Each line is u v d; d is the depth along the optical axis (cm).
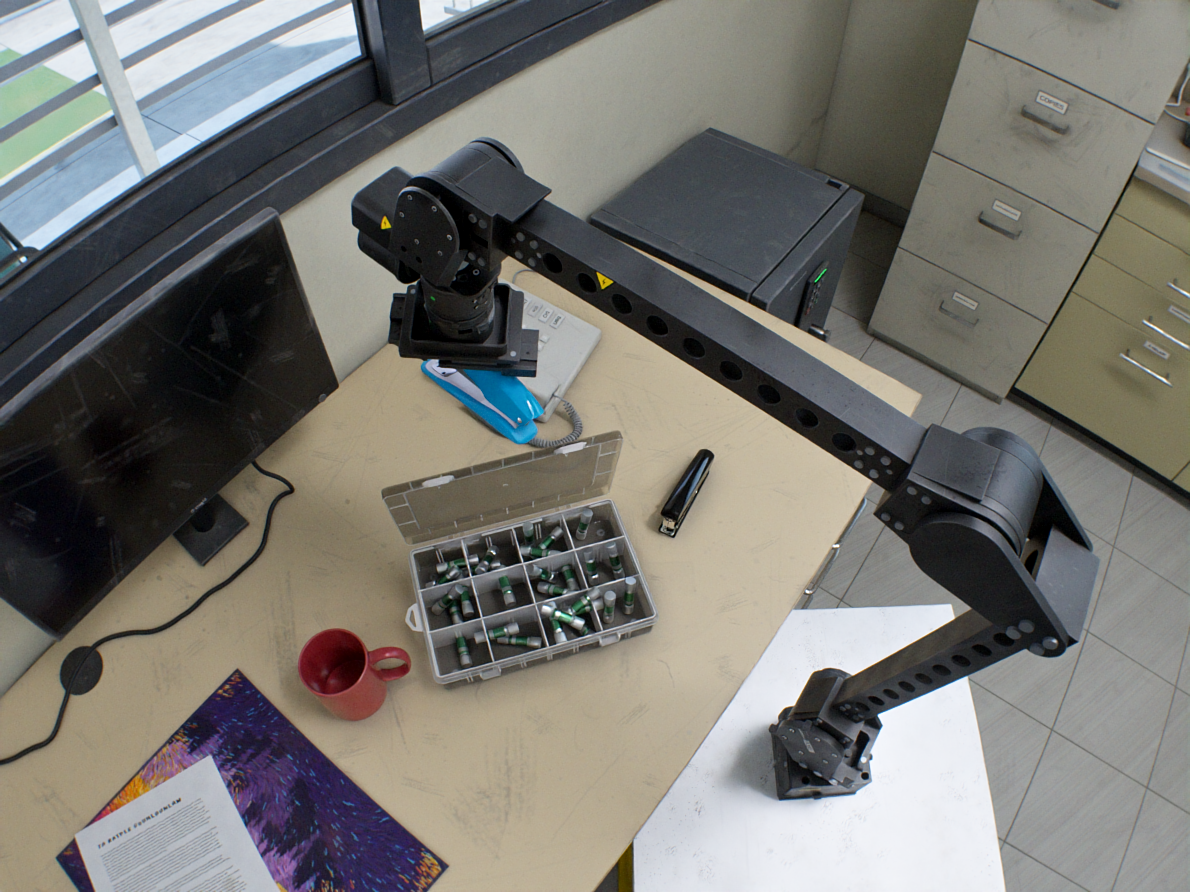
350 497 103.1
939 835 80.0
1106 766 147.7
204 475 85.7
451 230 47.4
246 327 80.3
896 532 44.5
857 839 80.3
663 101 155.2
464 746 83.5
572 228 48.0
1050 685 160.5
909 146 236.7
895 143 239.3
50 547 69.7
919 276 198.8
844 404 43.7
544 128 127.4
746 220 152.5
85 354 63.9
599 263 46.7
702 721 85.8
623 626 87.7
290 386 91.2
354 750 82.6
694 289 46.7
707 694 87.8
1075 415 196.0
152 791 77.2
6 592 66.4
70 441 66.6
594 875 75.3
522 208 46.8
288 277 81.9
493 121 115.6
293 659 88.9
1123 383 178.9
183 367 75.3
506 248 49.9
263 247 76.6
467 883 74.4
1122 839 137.2
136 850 72.8
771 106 204.5
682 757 83.3
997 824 141.9
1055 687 160.1
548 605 87.4
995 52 144.1
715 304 46.3
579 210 151.4
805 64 209.0
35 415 61.6
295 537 99.1
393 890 73.2
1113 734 152.2
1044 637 41.1
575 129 135.1
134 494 77.3
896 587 176.4
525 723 85.4
